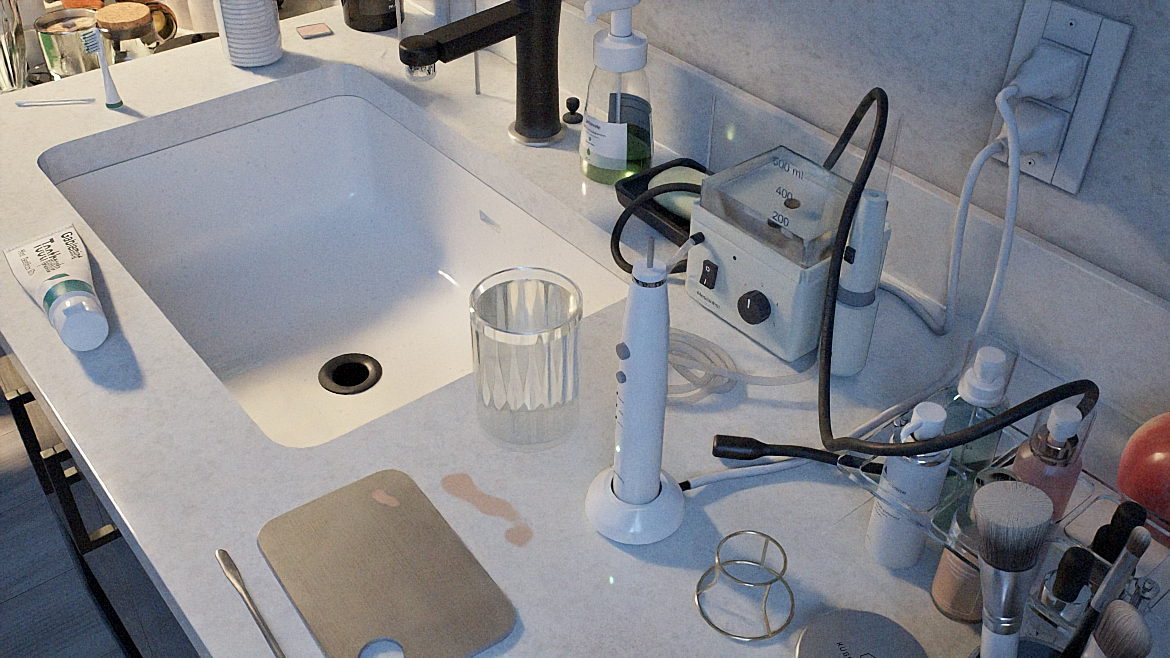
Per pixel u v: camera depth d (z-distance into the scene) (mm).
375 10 1217
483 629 605
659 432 629
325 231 1228
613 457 716
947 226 813
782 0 870
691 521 674
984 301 813
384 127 1178
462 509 679
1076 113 707
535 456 716
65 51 1407
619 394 617
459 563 641
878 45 814
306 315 1119
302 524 663
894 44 803
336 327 1107
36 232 911
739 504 686
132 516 671
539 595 629
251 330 1098
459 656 592
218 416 741
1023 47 718
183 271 1158
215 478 697
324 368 1059
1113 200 716
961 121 783
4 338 808
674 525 661
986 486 463
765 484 699
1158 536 641
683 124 1001
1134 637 396
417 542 653
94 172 1064
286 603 622
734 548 658
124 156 1073
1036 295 776
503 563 647
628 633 610
